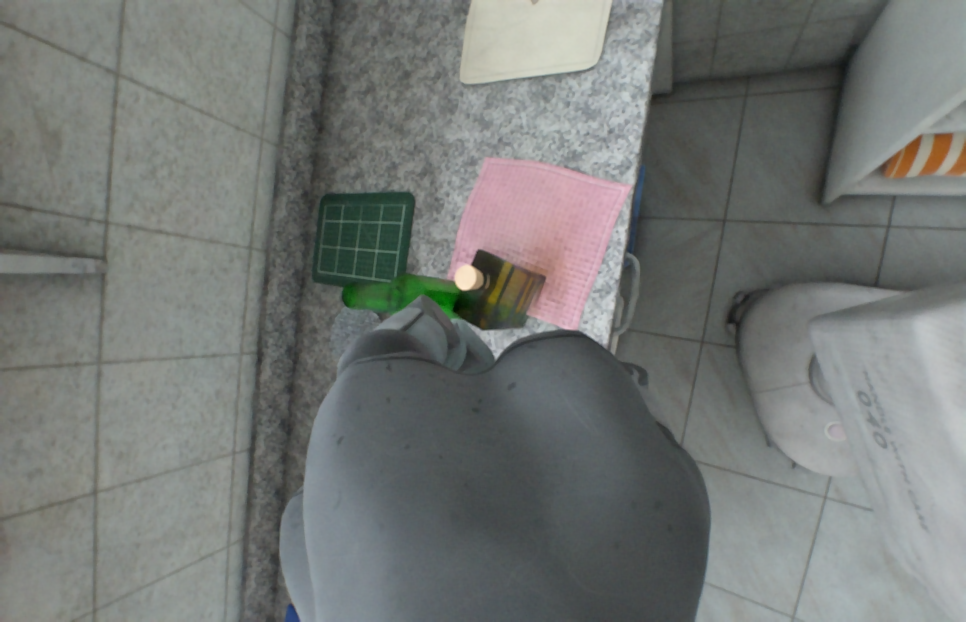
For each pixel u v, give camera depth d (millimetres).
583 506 58
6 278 409
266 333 688
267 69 624
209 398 634
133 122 485
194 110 543
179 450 603
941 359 277
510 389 73
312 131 699
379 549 52
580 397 67
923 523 363
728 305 1139
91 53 438
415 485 56
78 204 452
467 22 546
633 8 438
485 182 537
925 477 334
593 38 458
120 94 468
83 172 451
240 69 588
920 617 925
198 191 568
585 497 59
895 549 451
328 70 701
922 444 322
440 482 57
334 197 688
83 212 457
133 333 524
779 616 1073
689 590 56
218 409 650
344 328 667
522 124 510
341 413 68
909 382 312
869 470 457
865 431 431
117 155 476
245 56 590
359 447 61
